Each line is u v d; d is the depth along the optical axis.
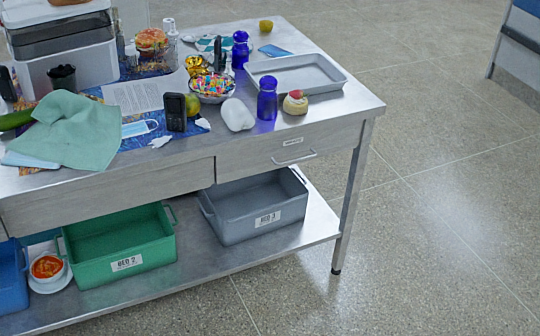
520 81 3.414
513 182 2.707
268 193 2.144
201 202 1.998
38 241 1.865
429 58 3.885
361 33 4.189
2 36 3.920
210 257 1.856
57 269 1.699
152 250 1.731
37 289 1.674
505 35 3.399
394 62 3.789
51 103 1.414
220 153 1.420
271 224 1.944
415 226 2.407
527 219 2.473
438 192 2.613
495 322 1.975
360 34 4.171
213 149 1.400
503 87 3.576
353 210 1.915
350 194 1.851
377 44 4.031
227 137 1.424
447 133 3.058
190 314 1.962
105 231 1.924
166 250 1.763
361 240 2.321
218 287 2.075
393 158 2.829
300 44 1.929
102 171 1.280
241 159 1.495
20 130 1.408
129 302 1.683
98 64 1.577
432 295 2.081
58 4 1.422
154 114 1.498
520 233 2.391
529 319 1.986
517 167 2.818
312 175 2.679
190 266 1.817
